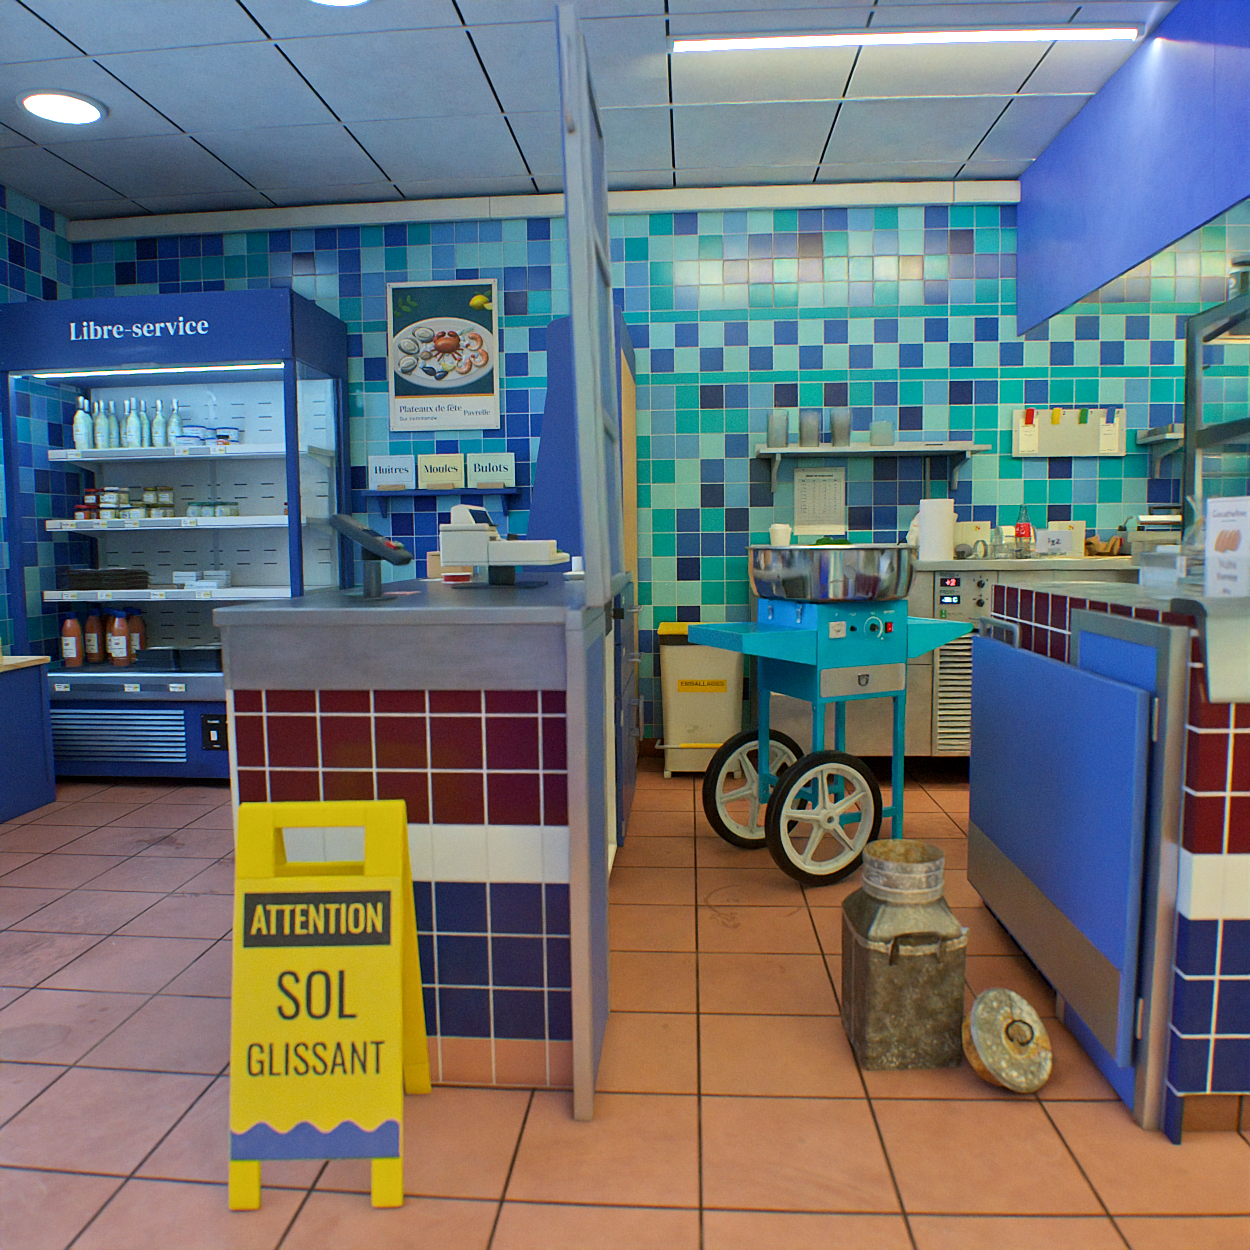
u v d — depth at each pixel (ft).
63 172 12.405
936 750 12.070
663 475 13.913
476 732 5.506
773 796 8.645
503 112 11.055
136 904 8.571
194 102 10.543
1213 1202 4.481
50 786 11.959
